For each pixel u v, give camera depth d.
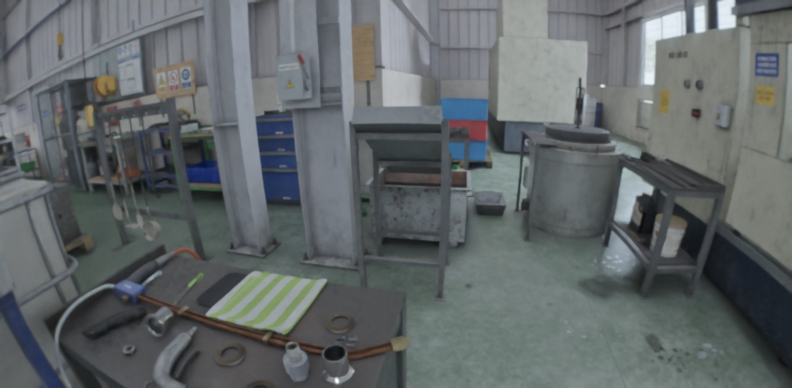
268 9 3.544
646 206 1.973
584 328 1.532
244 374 0.463
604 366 1.260
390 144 1.878
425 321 1.718
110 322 0.513
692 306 1.507
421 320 1.727
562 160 2.419
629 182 3.981
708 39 1.523
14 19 4.880
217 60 2.125
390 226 2.566
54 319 0.484
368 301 0.663
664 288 1.734
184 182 2.121
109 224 3.024
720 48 1.415
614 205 2.256
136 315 0.551
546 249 2.404
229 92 2.182
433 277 2.137
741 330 1.189
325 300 0.667
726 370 0.995
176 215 2.263
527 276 2.073
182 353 0.491
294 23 1.809
